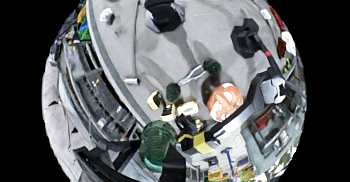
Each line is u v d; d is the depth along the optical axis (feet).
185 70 1.455
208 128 1.921
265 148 2.255
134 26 1.075
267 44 0.840
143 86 1.655
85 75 2.491
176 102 1.751
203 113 1.820
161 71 1.497
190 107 1.641
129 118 4.367
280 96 0.289
